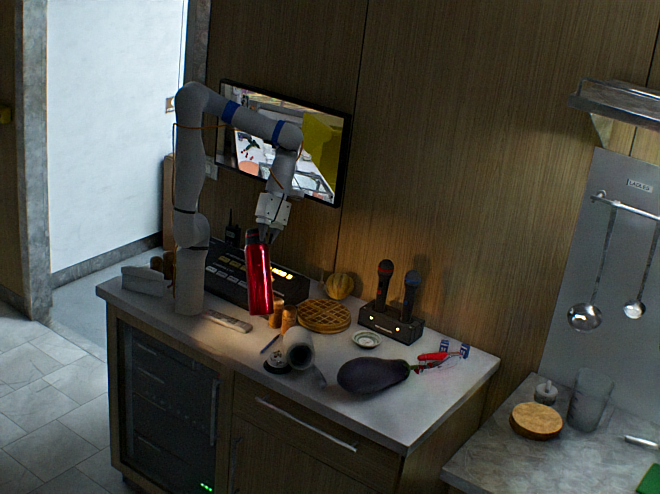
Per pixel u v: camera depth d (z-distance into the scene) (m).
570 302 2.417
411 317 2.671
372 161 2.684
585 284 2.371
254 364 2.439
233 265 2.881
